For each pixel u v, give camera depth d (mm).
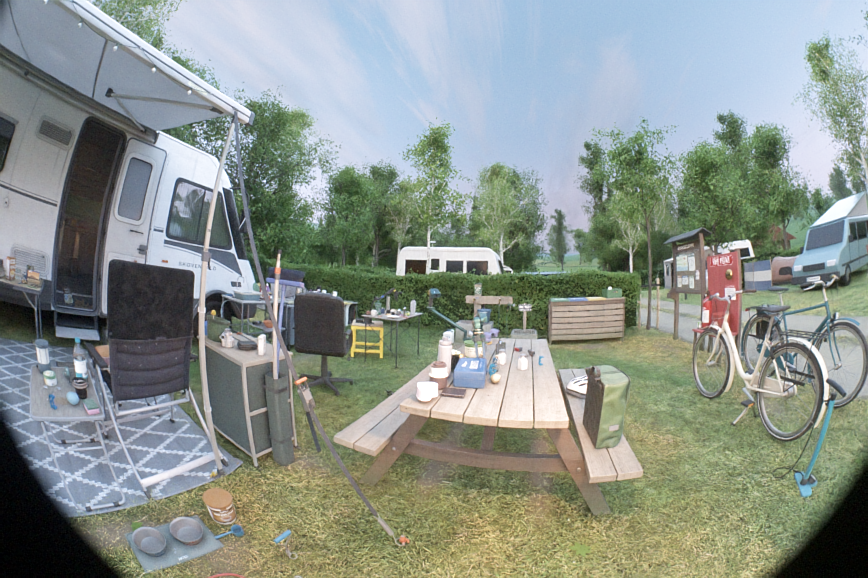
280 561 387
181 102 1138
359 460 1331
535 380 1322
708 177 8271
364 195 21255
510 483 1147
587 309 4660
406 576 468
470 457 1064
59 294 913
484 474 1256
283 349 932
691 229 9094
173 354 926
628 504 742
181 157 2559
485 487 1135
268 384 1227
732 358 1371
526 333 5141
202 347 974
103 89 1015
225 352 1202
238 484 762
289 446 1165
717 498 460
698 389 1717
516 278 5754
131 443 549
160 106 1330
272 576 285
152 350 793
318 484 1007
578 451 904
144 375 713
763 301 4494
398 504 961
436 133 7008
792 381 608
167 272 979
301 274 1557
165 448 713
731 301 2316
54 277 829
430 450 1123
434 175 6372
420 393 1057
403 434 1142
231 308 3414
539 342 2208
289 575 330
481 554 611
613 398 968
